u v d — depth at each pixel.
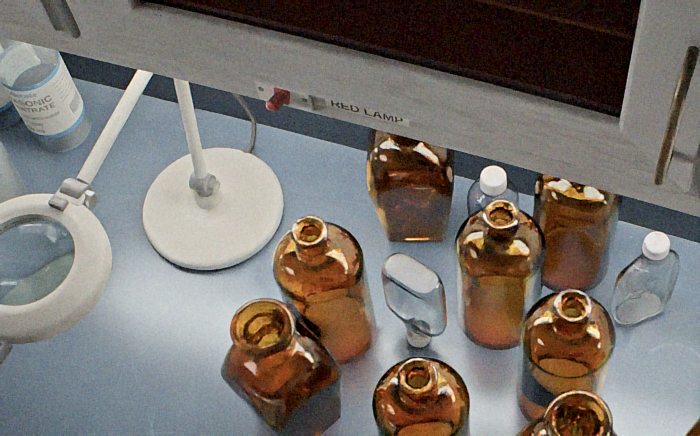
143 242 1.346
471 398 1.269
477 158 1.335
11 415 1.257
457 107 0.760
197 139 1.232
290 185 1.378
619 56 0.800
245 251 1.321
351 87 0.776
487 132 0.776
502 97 0.737
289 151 1.398
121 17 0.779
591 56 0.799
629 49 0.802
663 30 0.629
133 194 1.373
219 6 0.817
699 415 1.264
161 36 0.787
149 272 1.330
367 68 0.750
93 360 1.284
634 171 0.763
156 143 1.403
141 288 1.321
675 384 1.278
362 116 0.841
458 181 1.382
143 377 1.276
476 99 0.745
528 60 0.797
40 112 1.314
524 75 0.792
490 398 1.270
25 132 1.411
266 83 0.811
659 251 1.166
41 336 1.005
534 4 0.719
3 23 0.868
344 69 0.759
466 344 1.295
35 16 0.810
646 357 1.291
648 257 1.179
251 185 1.351
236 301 1.315
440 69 0.751
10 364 1.282
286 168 1.388
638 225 1.357
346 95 0.787
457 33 0.807
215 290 1.321
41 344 1.292
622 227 1.358
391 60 0.746
